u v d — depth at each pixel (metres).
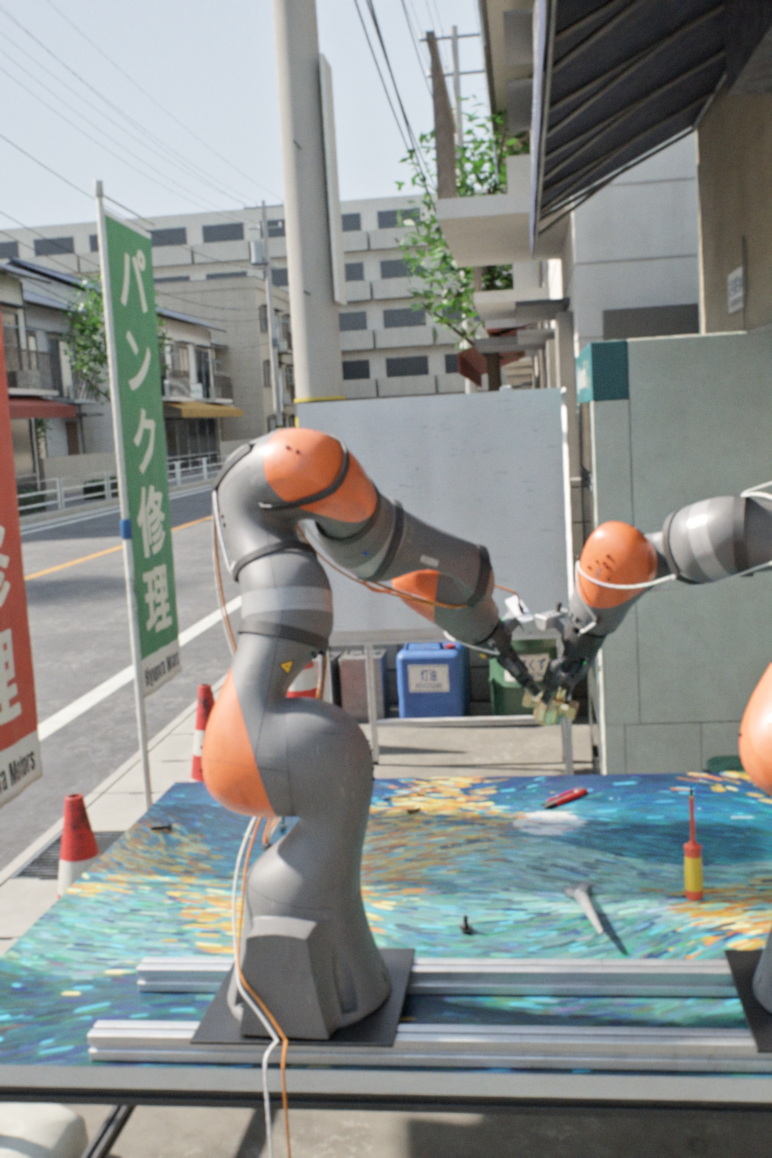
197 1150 2.621
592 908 1.983
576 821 2.493
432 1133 2.632
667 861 2.244
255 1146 2.623
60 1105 2.831
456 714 6.082
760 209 4.551
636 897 2.088
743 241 4.918
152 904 2.186
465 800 2.673
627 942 1.914
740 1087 1.514
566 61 3.195
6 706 2.676
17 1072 1.651
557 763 5.350
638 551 1.978
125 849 2.487
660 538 2.072
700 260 6.074
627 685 3.855
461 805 2.640
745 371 3.677
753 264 4.732
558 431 4.054
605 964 1.761
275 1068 1.600
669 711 3.851
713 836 2.360
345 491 1.702
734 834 2.364
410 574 1.959
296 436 1.687
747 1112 1.528
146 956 1.968
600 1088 1.539
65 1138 2.512
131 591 3.537
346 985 1.637
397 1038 1.582
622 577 1.990
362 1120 2.697
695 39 4.168
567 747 4.236
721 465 3.724
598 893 2.115
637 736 3.875
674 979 1.725
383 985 1.679
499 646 2.060
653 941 1.912
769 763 1.533
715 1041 1.528
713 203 5.617
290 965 1.568
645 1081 1.529
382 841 2.443
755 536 1.848
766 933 1.917
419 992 1.781
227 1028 1.624
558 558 4.115
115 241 3.544
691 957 1.849
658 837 2.372
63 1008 1.805
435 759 5.528
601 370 3.727
